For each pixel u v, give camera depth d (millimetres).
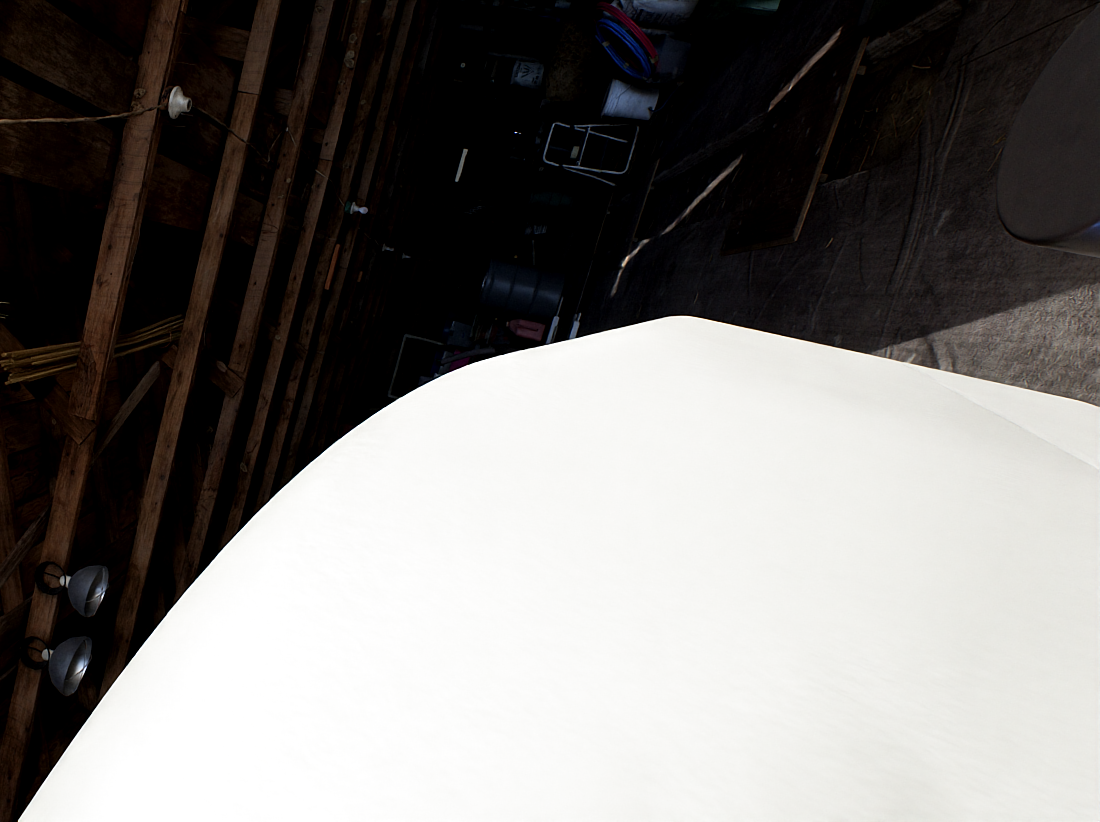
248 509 8918
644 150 6697
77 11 4506
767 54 4015
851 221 2583
